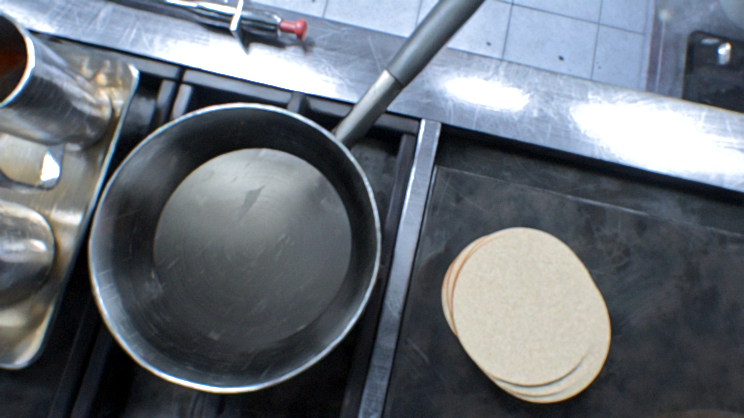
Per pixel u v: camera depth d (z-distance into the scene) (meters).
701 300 0.368
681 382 0.355
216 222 0.328
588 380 0.261
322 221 0.332
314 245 0.328
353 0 1.371
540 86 0.394
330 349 0.276
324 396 0.371
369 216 0.299
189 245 0.323
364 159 0.409
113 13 0.385
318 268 0.326
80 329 0.333
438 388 0.344
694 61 1.113
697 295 0.369
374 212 0.293
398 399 0.341
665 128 0.394
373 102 0.306
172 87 0.371
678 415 0.350
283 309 0.319
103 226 0.287
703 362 0.359
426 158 0.376
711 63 1.116
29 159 0.328
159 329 0.294
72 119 0.295
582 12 1.407
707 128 0.396
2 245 0.268
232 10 0.365
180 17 0.387
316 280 0.324
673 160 0.388
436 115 0.384
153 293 0.309
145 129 0.403
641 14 1.417
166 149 0.306
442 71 0.392
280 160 0.339
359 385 0.336
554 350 0.251
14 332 0.305
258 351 0.305
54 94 0.272
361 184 0.300
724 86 1.128
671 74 1.161
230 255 0.324
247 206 0.331
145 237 0.315
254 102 0.383
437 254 0.363
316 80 0.384
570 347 0.252
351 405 0.333
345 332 0.278
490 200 0.374
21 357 0.288
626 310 0.363
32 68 0.249
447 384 0.345
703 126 0.396
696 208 0.407
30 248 0.291
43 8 0.382
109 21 0.383
